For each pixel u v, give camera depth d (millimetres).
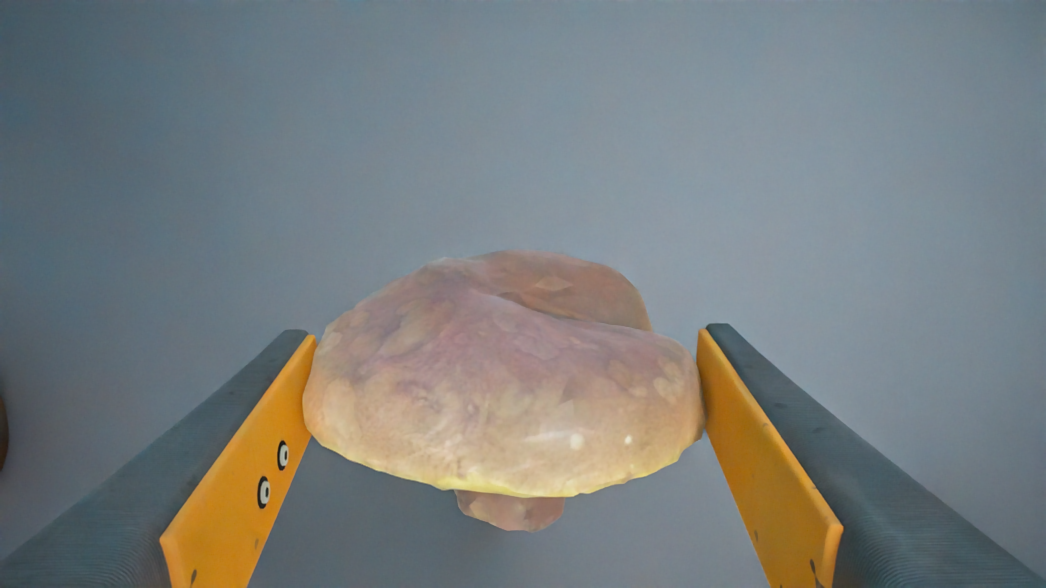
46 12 228
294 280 214
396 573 200
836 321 211
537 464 89
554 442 89
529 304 113
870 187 217
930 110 221
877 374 209
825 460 75
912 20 226
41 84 224
